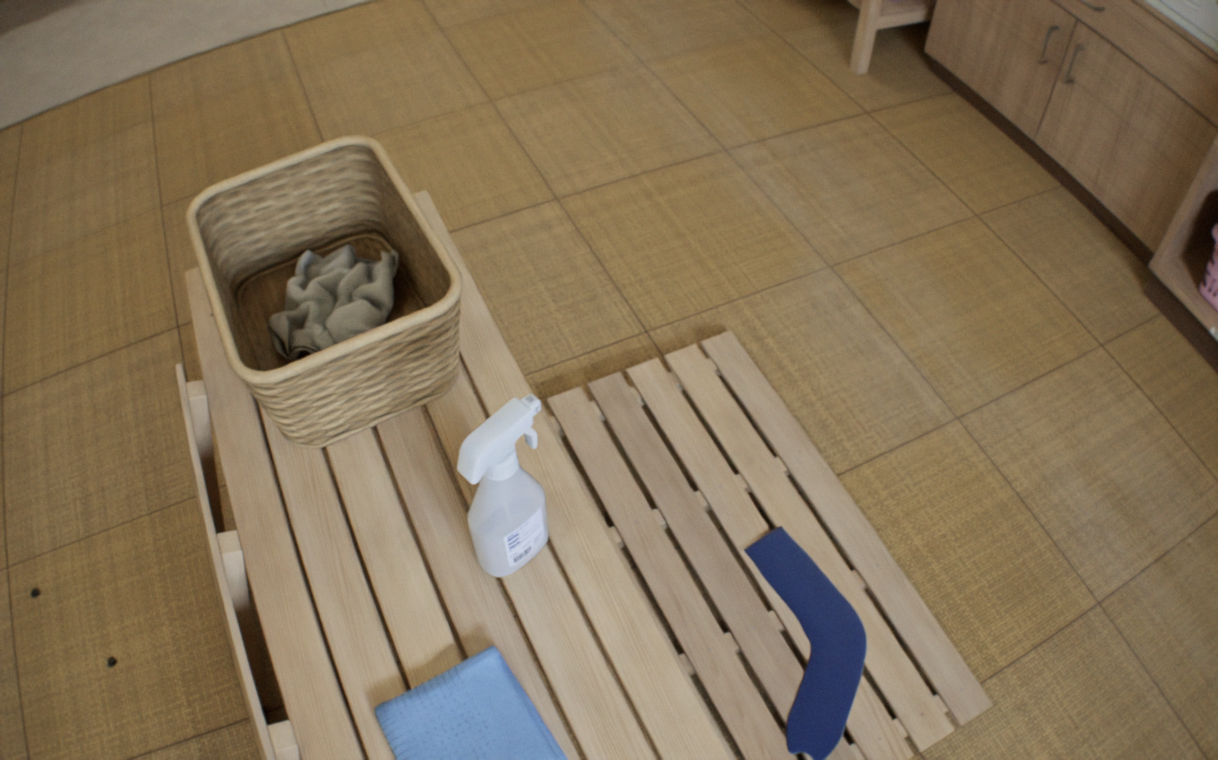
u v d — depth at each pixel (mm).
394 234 1279
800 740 1235
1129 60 1710
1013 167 2147
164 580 1423
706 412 1611
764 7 2624
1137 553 1456
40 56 2597
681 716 893
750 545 1438
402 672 1340
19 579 1404
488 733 868
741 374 1666
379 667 922
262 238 1250
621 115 2238
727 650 1331
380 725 881
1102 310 1835
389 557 1006
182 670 1322
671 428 1589
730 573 1413
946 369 1724
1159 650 1334
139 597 1399
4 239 1988
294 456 1090
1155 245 1838
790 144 2171
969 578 1439
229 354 962
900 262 1913
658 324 1791
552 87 2319
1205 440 1611
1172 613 1376
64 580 1410
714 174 2090
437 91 2314
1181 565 1435
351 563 1000
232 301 1198
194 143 2201
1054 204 2060
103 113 2326
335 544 1015
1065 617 1385
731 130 2203
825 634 1339
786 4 2643
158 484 1544
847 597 1383
